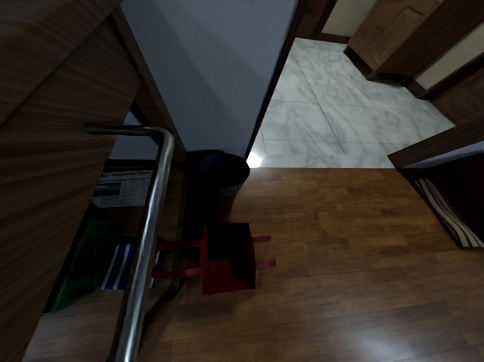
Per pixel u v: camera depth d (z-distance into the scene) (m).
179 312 0.573
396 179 1.030
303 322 0.601
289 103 1.320
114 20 0.207
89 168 0.172
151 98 0.332
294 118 1.227
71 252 0.485
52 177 0.134
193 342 0.539
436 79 1.497
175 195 0.628
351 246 0.771
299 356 0.552
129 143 0.617
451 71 1.400
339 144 1.137
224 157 0.679
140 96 0.325
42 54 0.099
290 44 0.297
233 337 0.557
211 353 0.530
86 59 0.170
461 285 0.740
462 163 0.943
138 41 0.286
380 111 1.426
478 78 1.322
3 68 0.081
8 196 0.106
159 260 0.492
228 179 0.876
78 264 0.394
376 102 1.500
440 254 0.805
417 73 1.639
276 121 1.182
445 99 1.510
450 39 1.352
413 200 0.959
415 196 0.977
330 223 0.819
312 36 2.101
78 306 0.550
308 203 0.863
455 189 0.973
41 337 0.503
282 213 0.815
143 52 0.304
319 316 0.616
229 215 0.777
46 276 0.128
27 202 0.116
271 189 0.880
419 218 0.899
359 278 0.703
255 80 0.374
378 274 0.721
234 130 0.566
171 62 0.325
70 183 0.150
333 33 2.087
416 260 0.774
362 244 0.783
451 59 1.399
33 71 0.094
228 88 0.392
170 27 0.268
